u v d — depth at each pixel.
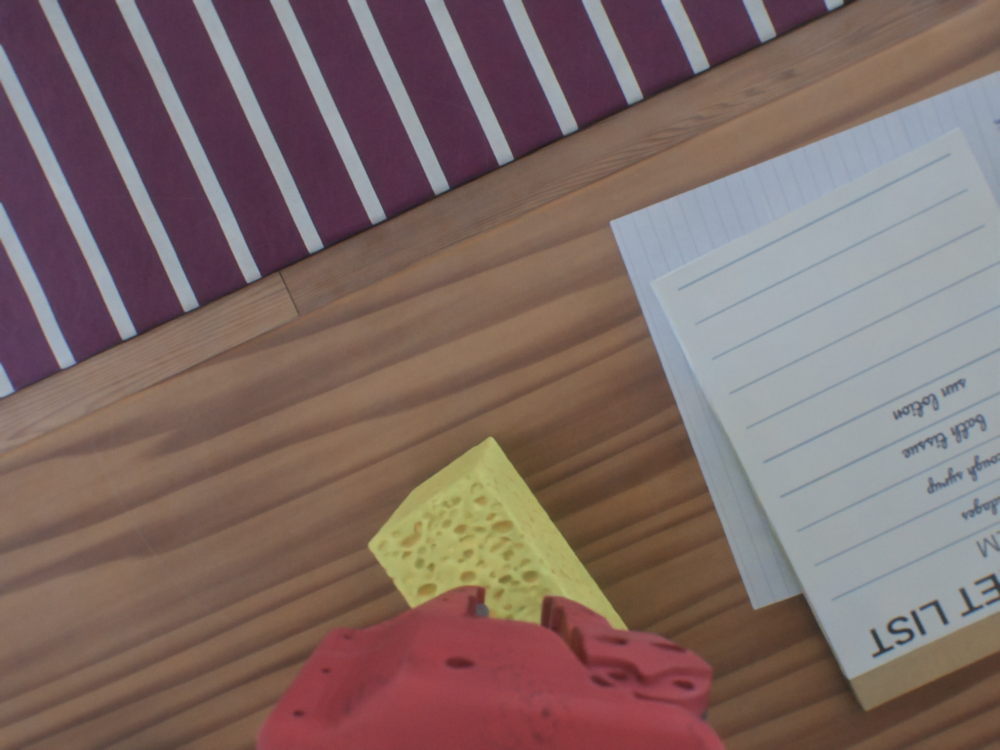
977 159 0.267
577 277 0.273
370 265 1.076
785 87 1.048
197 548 0.282
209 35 1.063
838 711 0.277
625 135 1.057
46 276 1.084
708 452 0.274
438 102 1.057
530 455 0.276
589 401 0.275
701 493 0.275
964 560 0.267
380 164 1.060
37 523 0.283
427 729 0.091
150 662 0.284
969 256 0.262
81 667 0.285
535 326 0.274
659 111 1.055
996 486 0.265
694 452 0.274
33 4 1.068
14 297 1.087
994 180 0.267
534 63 1.050
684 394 0.273
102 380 1.094
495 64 1.052
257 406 0.279
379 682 0.096
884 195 0.262
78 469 0.282
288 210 1.067
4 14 1.070
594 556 0.277
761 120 0.269
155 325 1.081
